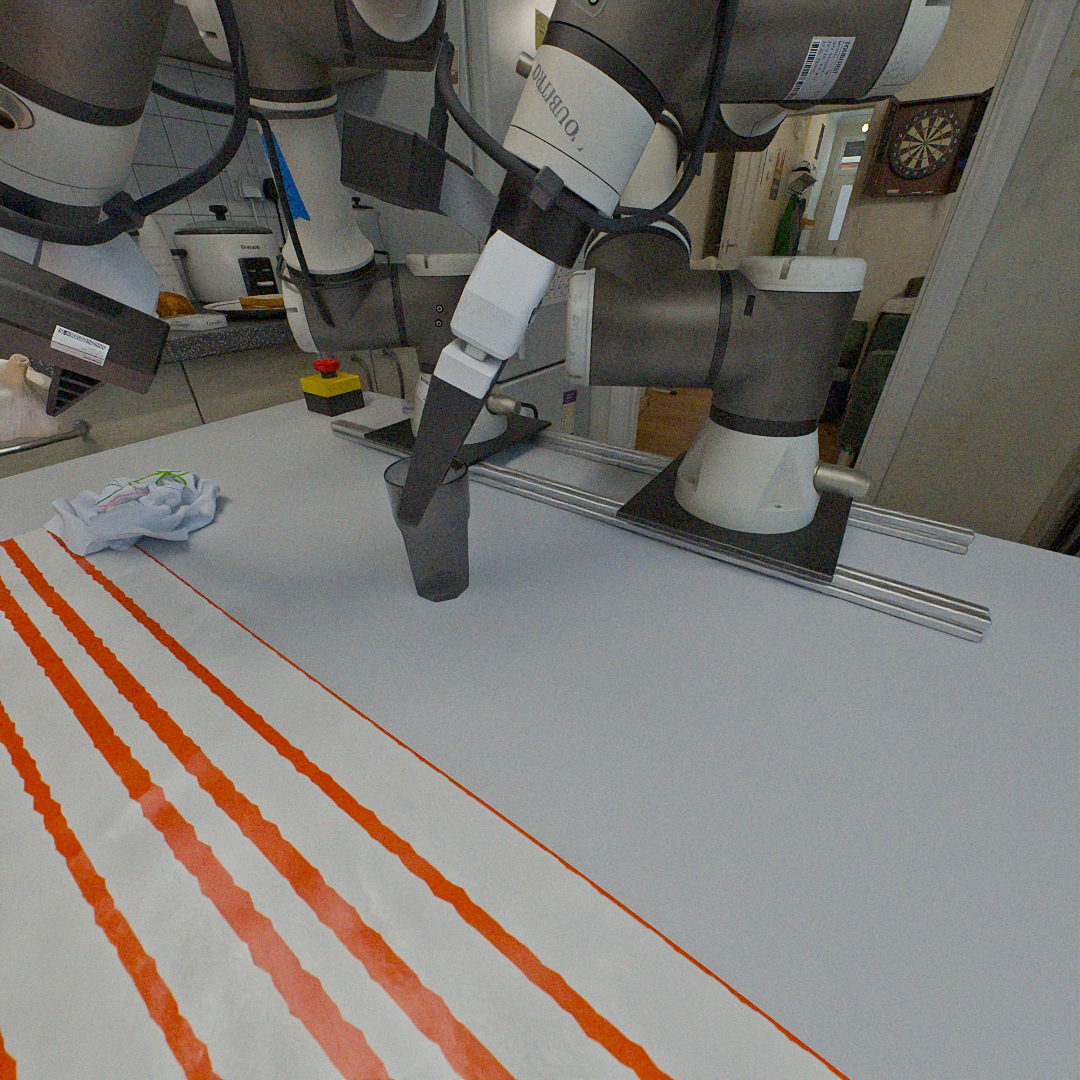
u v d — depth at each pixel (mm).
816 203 8130
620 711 281
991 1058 158
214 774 247
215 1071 156
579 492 486
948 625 330
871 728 269
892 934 188
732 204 3905
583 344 358
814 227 8472
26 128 166
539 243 230
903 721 273
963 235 1176
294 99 361
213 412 875
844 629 339
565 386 1777
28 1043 161
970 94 3381
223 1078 155
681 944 186
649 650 323
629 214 360
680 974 178
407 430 629
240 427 725
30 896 199
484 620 349
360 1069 157
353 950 184
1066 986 173
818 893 201
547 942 187
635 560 414
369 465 596
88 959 181
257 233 1099
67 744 262
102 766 251
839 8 229
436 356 547
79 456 735
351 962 181
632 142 210
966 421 1344
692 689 294
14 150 171
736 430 388
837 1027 165
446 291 510
